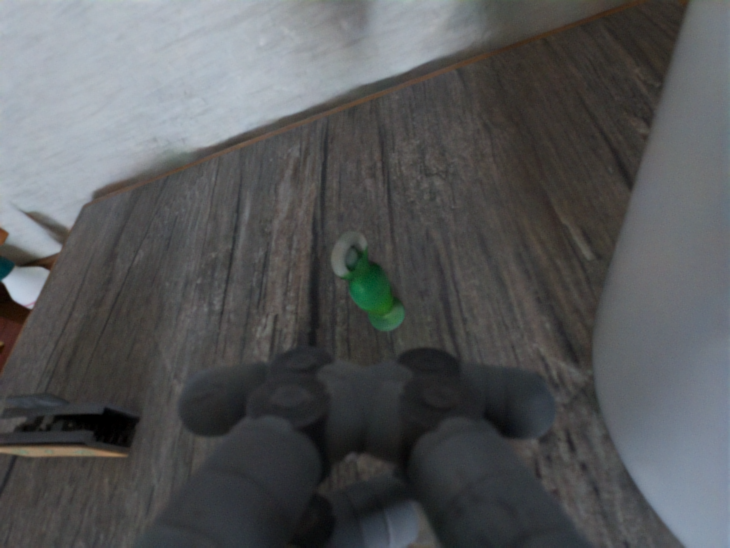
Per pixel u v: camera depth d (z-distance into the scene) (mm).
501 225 232
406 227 257
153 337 281
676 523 120
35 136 397
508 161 258
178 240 337
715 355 68
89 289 344
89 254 377
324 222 286
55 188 456
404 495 98
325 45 347
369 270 184
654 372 95
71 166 432
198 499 56
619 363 120
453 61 367
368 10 326
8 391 305
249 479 60
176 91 371
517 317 198
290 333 241
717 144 56
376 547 92
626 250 106
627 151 230
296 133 368
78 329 317
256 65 357
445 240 240
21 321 573
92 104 374
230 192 351
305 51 350
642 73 261
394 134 316
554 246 213
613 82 265
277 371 89
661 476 113
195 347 262
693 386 78
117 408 229
